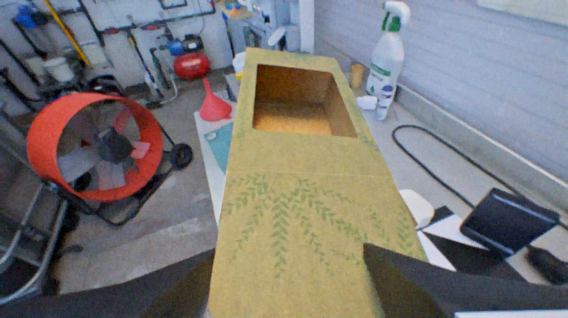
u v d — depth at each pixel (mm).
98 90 2619
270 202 123
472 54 548
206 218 1551
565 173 460
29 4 2210
